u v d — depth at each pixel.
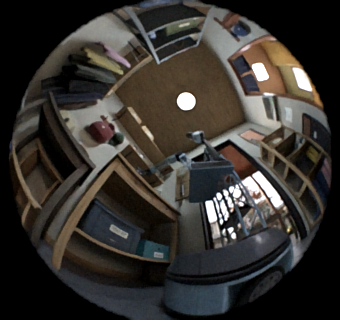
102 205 0.410
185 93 1.672
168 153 2.437
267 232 0.148
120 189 0.692
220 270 0.113
